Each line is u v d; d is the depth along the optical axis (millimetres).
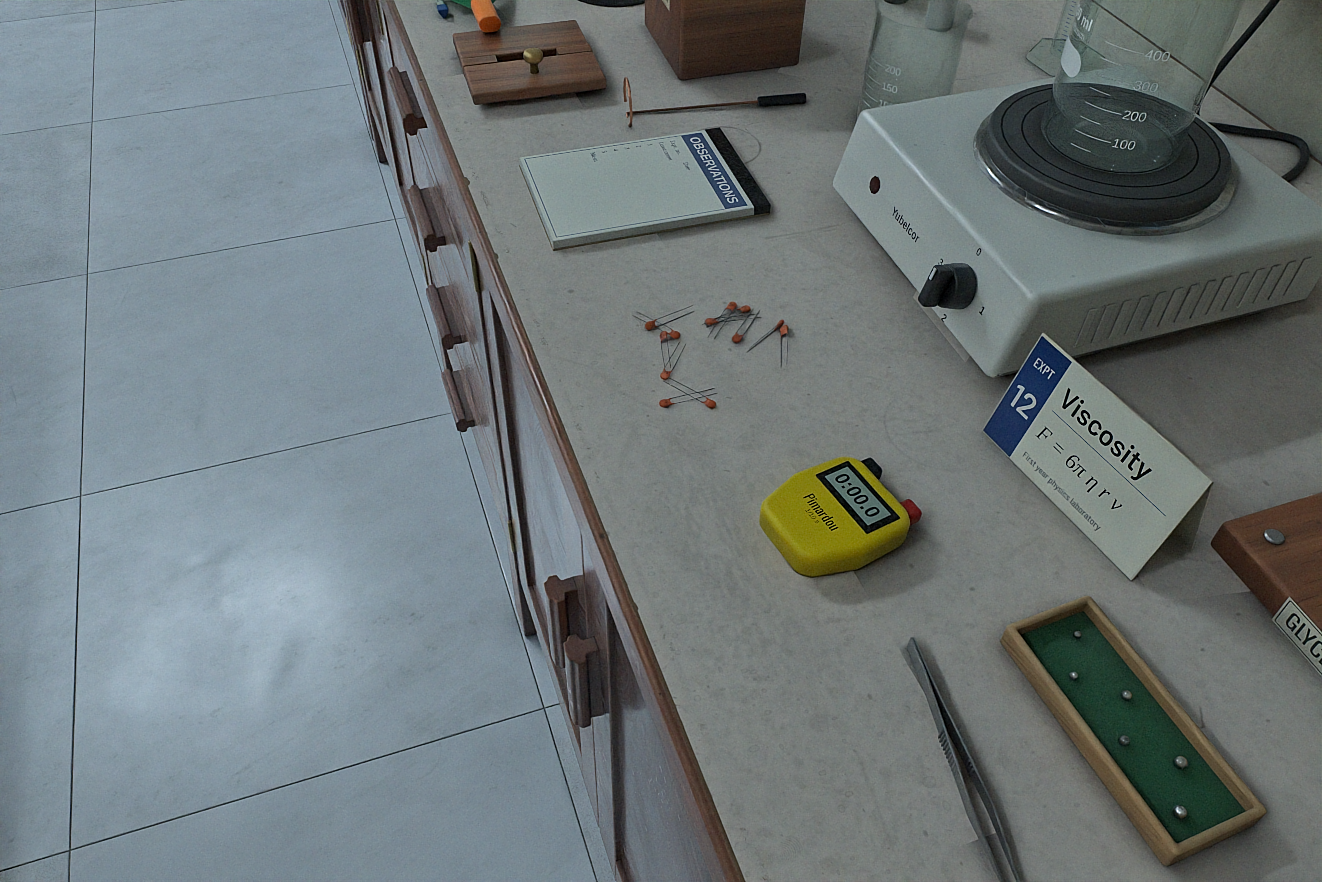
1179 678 505
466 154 808
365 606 1547
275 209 2225
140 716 1419
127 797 1341
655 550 552
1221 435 618
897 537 543
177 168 2324
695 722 484
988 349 624
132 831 1313
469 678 1468
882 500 554
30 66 2621
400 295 2038
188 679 1458
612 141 825
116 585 1563
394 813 1334
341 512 1667
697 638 515
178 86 2568
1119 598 537
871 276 715
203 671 1468
